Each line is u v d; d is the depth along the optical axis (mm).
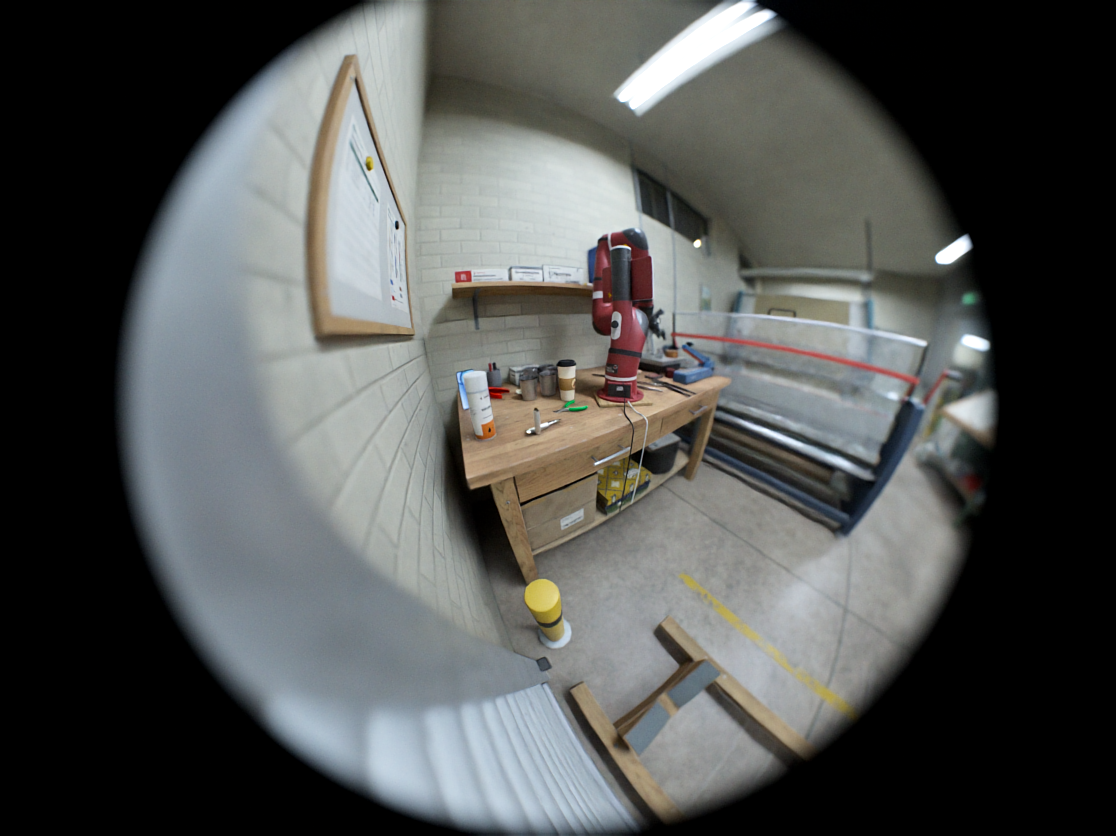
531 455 497
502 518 563
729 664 280
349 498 154
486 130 606
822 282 2047
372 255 261
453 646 95
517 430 625
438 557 351
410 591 185
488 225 869
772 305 1951
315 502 51
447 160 614
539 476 582
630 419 653
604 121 799
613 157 988
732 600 529
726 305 2435
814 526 648
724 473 1387
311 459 113
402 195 424
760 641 301
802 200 843
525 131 691
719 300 2271
